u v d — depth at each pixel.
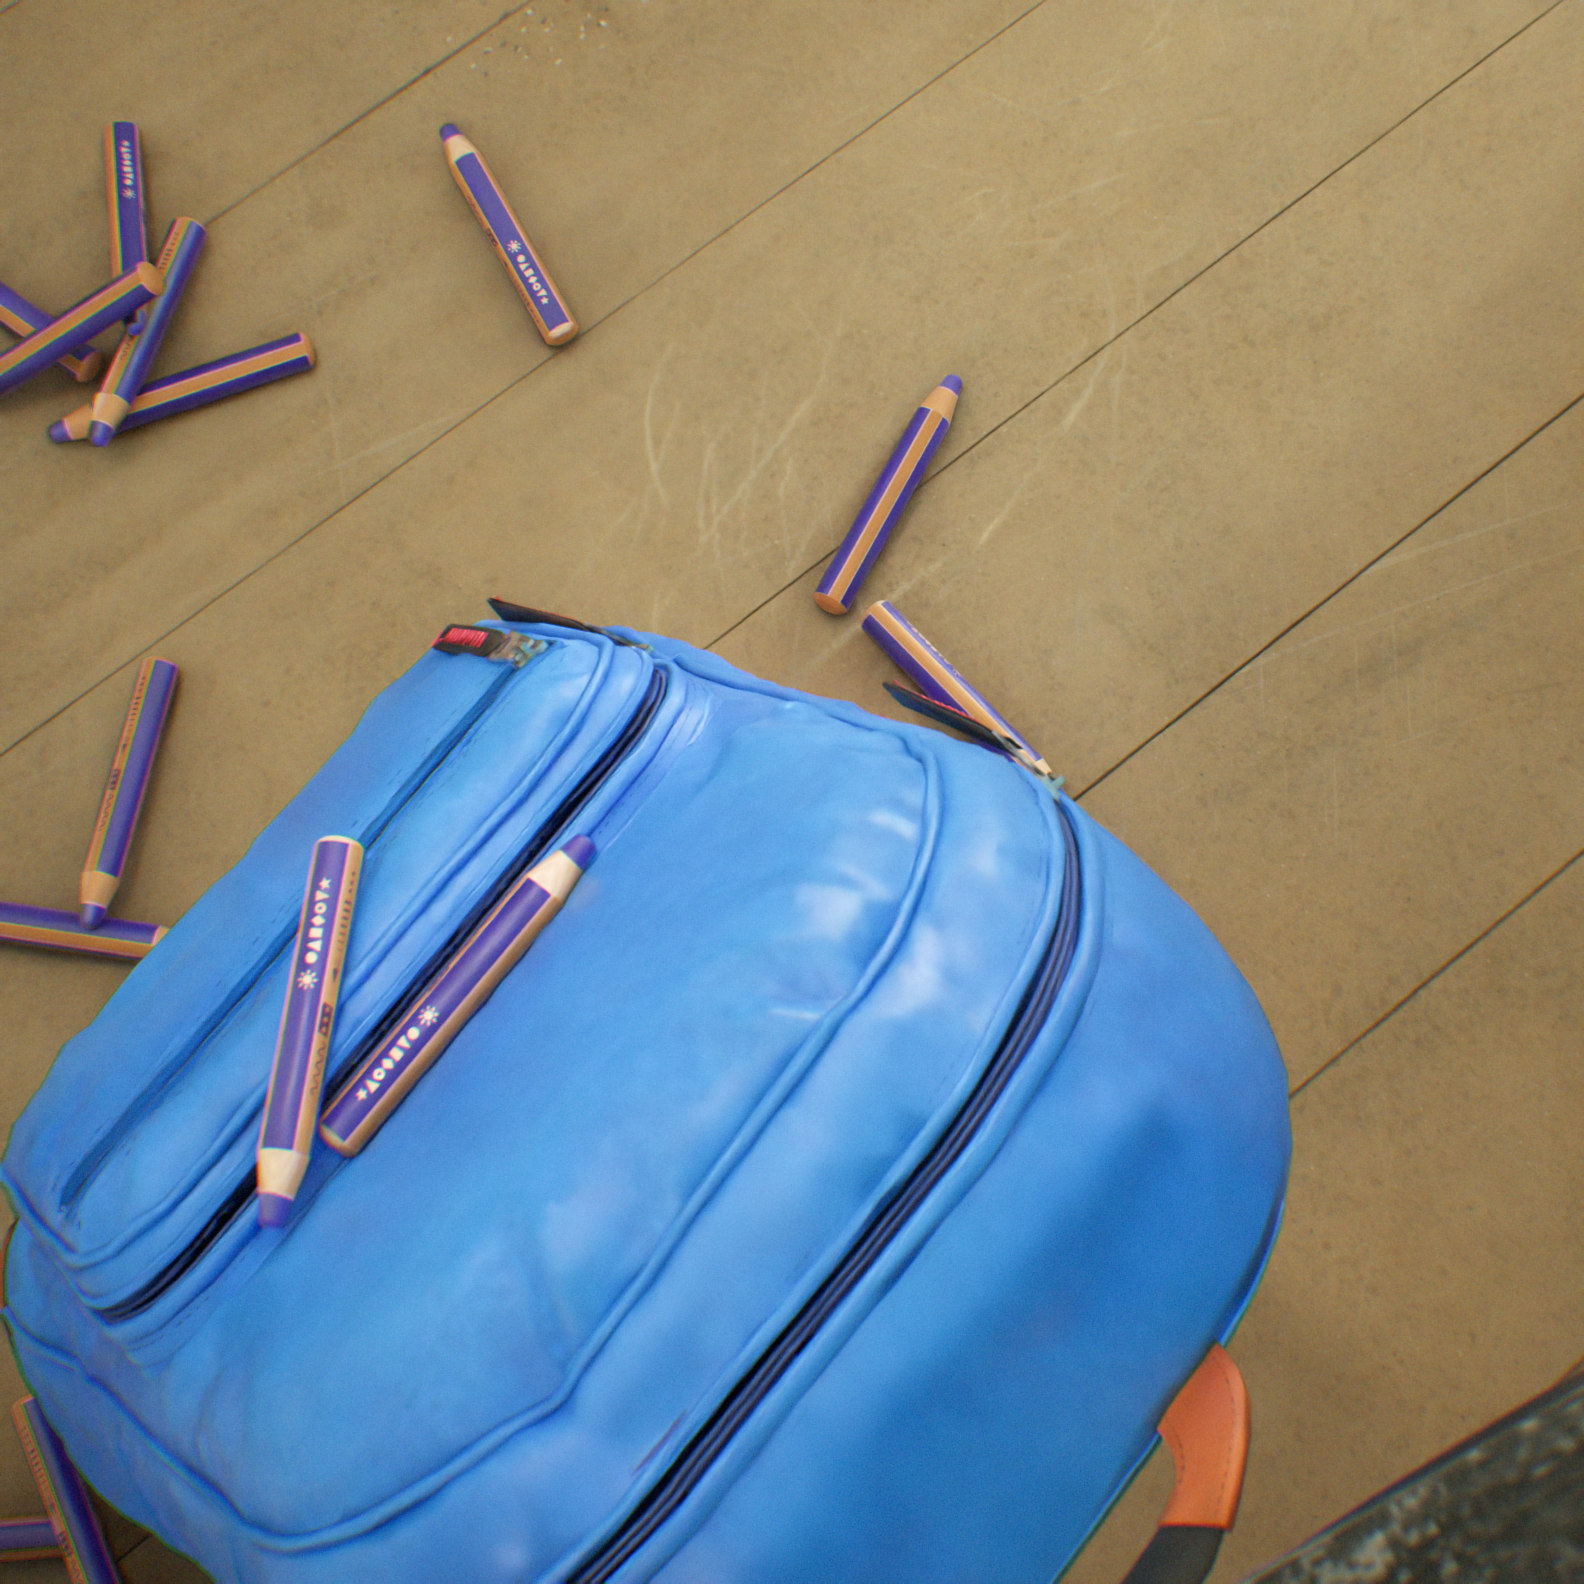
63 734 1.234
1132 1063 0.783
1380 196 1.310
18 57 1.340
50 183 1.319
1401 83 1.329
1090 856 0.824
